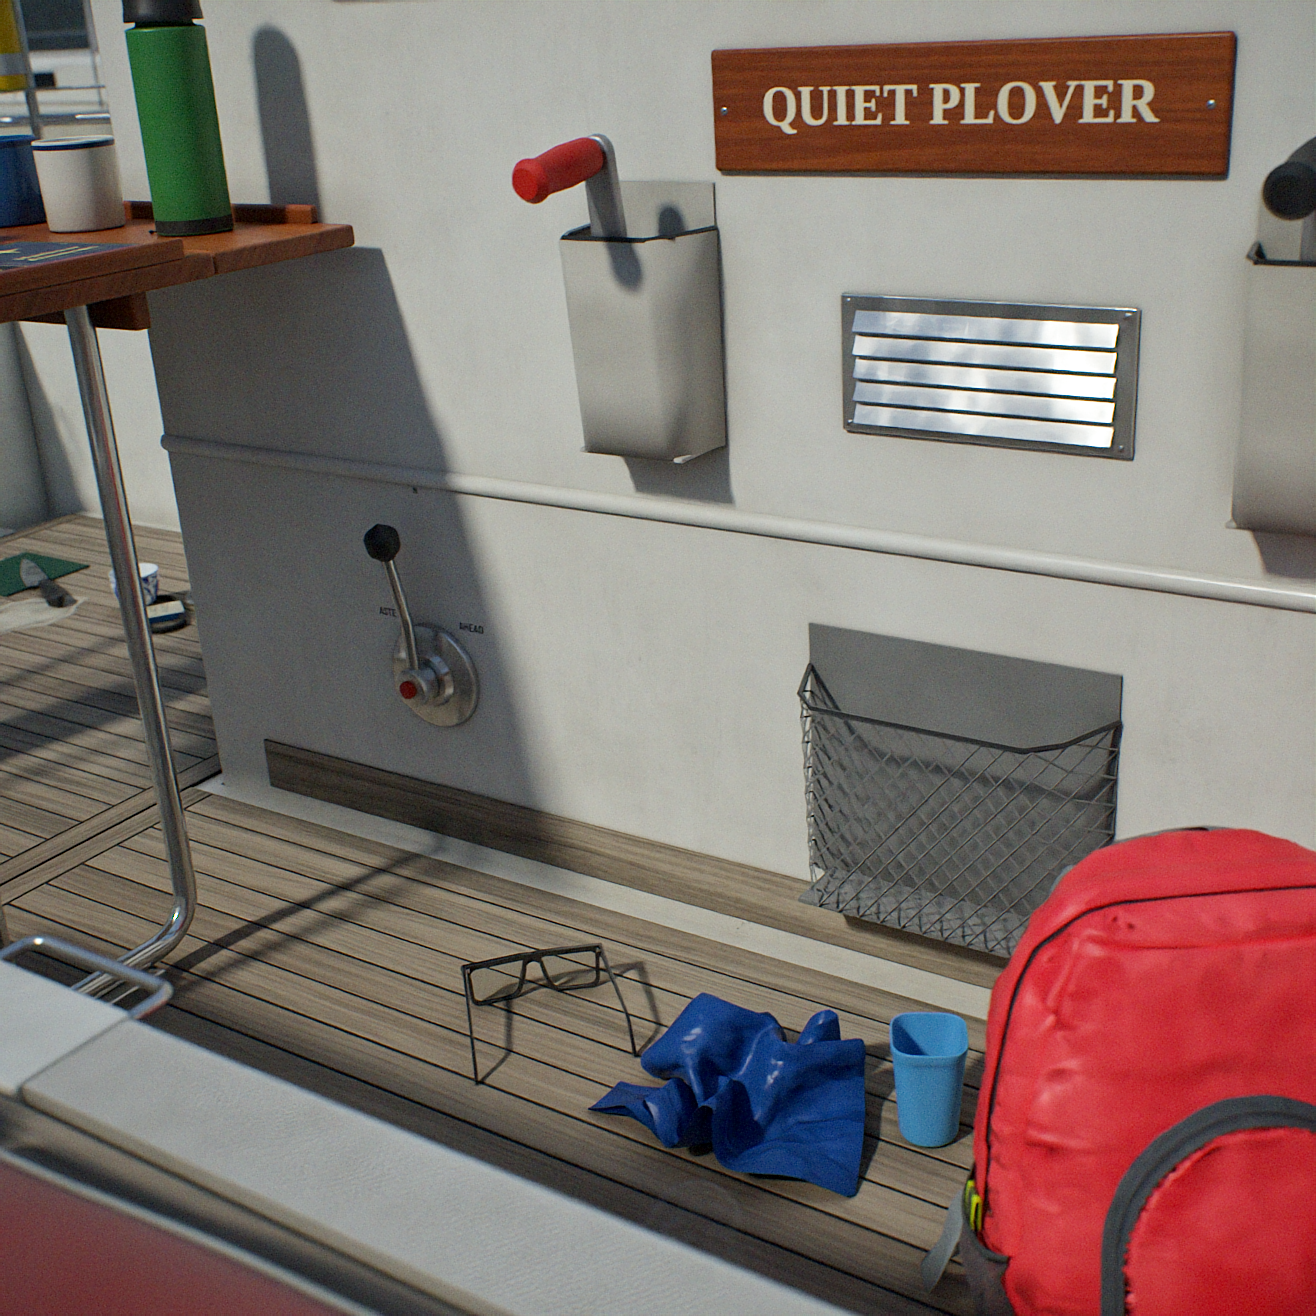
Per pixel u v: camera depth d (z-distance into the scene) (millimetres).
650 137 1498
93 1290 629
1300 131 1201
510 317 1655
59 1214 675
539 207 1591
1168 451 1335
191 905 1753
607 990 1673
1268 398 1202
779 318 1489
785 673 1619
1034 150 1304
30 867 1987
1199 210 1259
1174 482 1341
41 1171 713
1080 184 1301
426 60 1605
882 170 1379
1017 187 1329
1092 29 1257
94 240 1675
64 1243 656
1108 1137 1032
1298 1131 1008
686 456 1529
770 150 1428
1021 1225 1075
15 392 3383
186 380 1951
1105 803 1458
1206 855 1078
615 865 1830
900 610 1523
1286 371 1187
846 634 1560
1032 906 1550
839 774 1620
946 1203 1357
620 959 1724
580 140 1407
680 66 1457
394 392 1776
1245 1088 1028
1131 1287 1021
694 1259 702
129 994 1685
